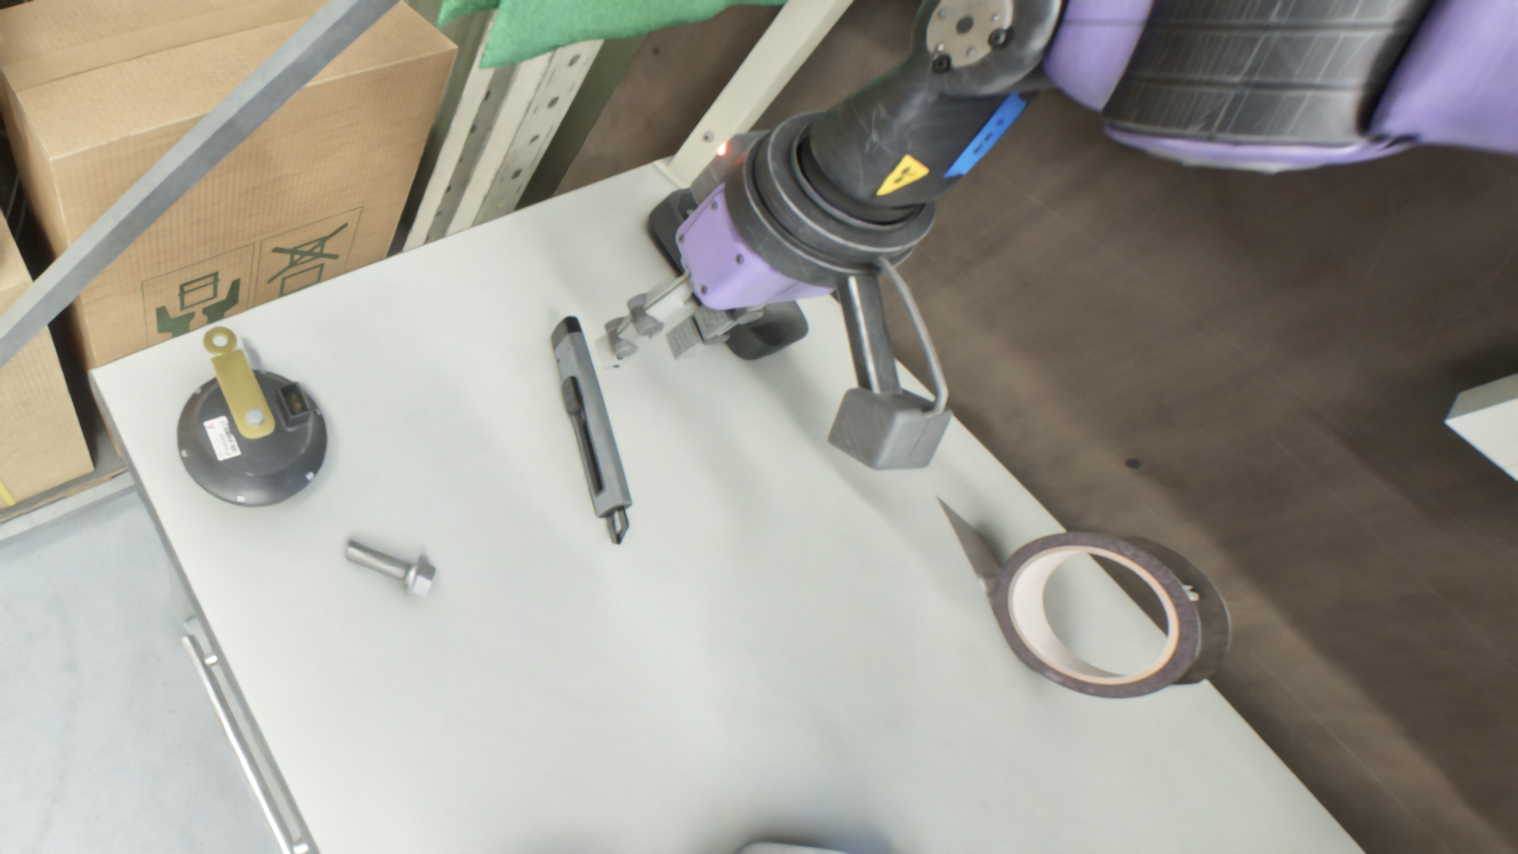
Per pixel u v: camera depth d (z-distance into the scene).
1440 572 0.244
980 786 0.314
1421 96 0.079
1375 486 0.259
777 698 0.343
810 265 0.209
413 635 0.366
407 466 0.418
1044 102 0.338
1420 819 0.264
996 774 0.316
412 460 0.420
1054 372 0.379
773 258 0.217
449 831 0.316
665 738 0.335
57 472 1.100
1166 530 0.345
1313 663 0.295
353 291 0.487
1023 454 0.409
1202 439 0.319
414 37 0.691
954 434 0.428
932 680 0.344
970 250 0.402
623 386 0.448
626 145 0.635
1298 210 0.259
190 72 0.653
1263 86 0.095
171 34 0.687
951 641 0.355
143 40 0.681
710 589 0.376
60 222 0.685
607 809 0.318
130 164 0.634
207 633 0.377
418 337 0.467
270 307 0.480
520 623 0.368
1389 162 0.228
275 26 0.697
